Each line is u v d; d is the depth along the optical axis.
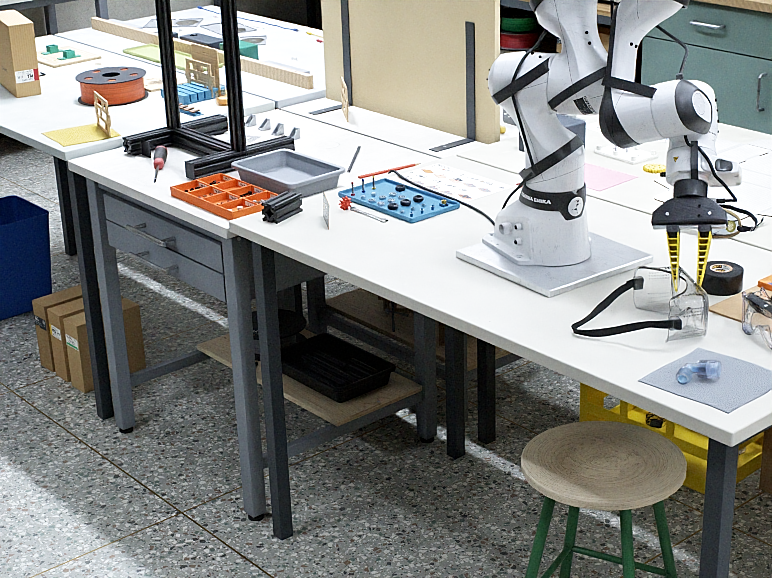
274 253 3.169
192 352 3.829
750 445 3.554
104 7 5.930
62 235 5.182
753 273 2.596
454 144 3.475
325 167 3.233
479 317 2.448
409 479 3.468
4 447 3.680
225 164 3.310
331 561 3.143
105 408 3.799
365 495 3.403
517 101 2.542
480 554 3.151
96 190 3.462
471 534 3.228
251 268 3.137
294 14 7.315
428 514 3.314
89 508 3.383
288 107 3.860
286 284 3.217
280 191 3.145
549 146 2.552
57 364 4.052
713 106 2.439
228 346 3.823
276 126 3.615
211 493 3.433
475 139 3.505
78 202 3.567
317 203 3.039
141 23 4.890
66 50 4.387
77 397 3.940
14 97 3.984
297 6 7.313
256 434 3.228
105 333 3.638
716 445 2.110
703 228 2.377
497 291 2.554
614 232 2.819
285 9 7.268
